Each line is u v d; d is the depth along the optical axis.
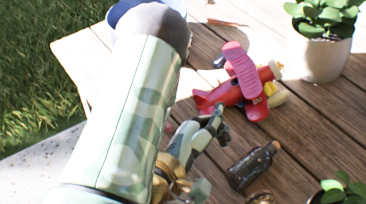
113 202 0.292
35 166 1.864
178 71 0.395
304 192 0.637
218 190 0.667
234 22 0.987
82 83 0.914
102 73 0.930
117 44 0.397
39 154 1.916
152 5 0.405
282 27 0.967
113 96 0.352
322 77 0.794
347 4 0.760
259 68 0.777
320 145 0.701
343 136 0.707
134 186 0.310
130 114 0.341
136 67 0.367
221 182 0.677
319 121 0.742
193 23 1.027
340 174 0.491
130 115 0.340
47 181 1.792
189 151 0.575
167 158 0.547
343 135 0.709
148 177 0.331
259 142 0.728
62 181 0.315
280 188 0.651
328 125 0.731
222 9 1.055
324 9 0.729
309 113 0.760
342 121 0.732
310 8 0.687
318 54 0.755
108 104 0.349
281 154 0.701
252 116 0.740
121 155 0.319
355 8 0.700
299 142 0.714
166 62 0.379
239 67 0.768
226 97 0.775
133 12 0.405
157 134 0.353
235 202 0.645
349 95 0.777
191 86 0.860
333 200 0.483
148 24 0.390
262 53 0.907
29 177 1.819
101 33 1.047
